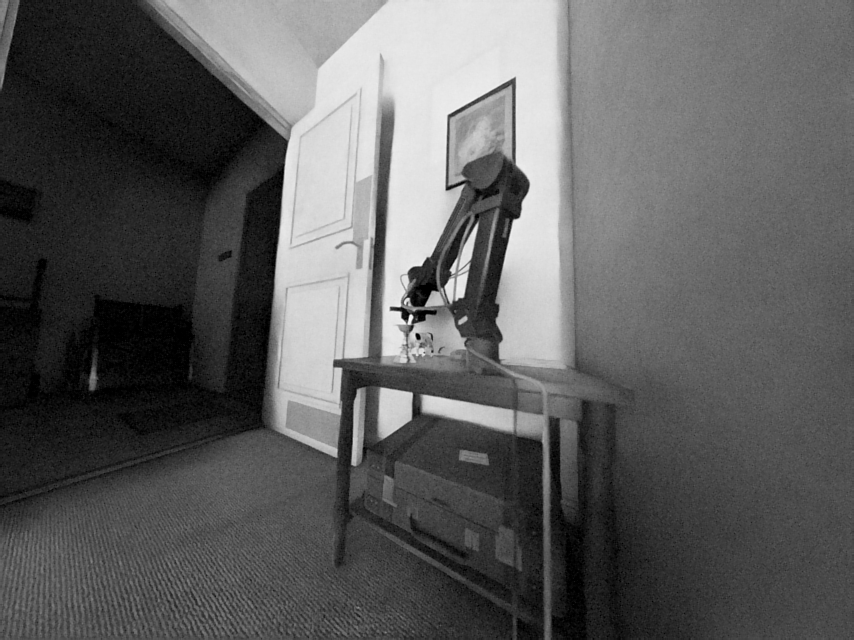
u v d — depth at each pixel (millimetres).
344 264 951
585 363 532
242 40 1085
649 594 273
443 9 987
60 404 1417
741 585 161
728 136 171
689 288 210
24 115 1581
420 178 968
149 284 2119
